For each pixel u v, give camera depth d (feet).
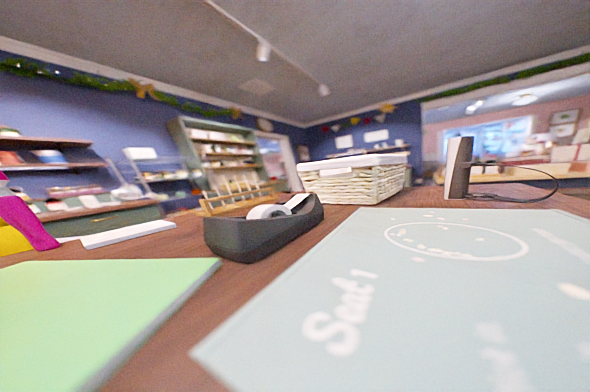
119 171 5.288
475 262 0.394
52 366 0.239
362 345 0.239
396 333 0.250
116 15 3.533
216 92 7.025
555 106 14.076
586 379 0.181
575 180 3.340
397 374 0.202
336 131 12.322
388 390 0.188
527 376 0.188
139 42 4.241
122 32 3.926
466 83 8.392
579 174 3.171
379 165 1.022
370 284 0.358
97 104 4.947
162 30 3.981
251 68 5.714
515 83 7.697
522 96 11.554
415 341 0.236
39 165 3.785
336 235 0.639
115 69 5.077
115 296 0.384
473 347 0.222
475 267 0.377
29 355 0.260
